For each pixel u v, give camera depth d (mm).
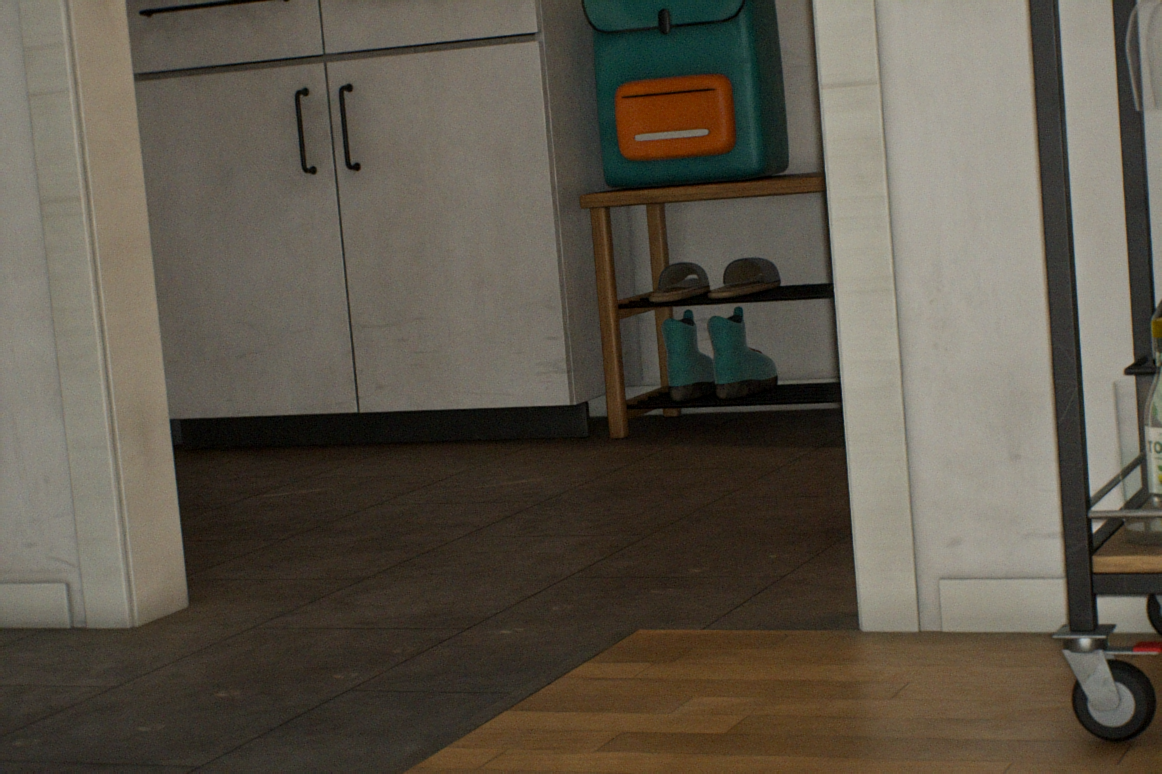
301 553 3543
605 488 3920
